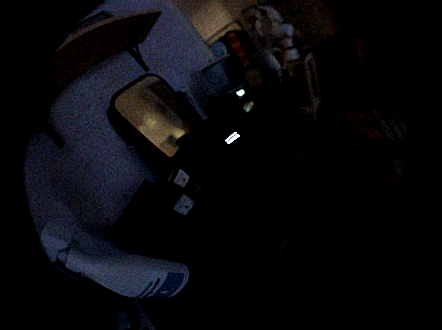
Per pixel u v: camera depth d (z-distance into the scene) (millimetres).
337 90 1247
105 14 130
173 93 406
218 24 1436
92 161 274
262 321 355
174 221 268
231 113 495
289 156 212
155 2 309
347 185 643
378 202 388
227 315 87
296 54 885
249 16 1035
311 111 1175
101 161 297
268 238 145
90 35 108
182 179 301
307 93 1252
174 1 1093
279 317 332
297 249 165
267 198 187
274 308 401
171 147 388
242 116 423
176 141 403
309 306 250
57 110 165
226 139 358
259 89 519
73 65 140
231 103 536
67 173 208
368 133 673
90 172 268
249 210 191
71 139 217
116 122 330
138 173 394
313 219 686
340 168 753
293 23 971
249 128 348
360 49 492
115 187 329
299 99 1270
